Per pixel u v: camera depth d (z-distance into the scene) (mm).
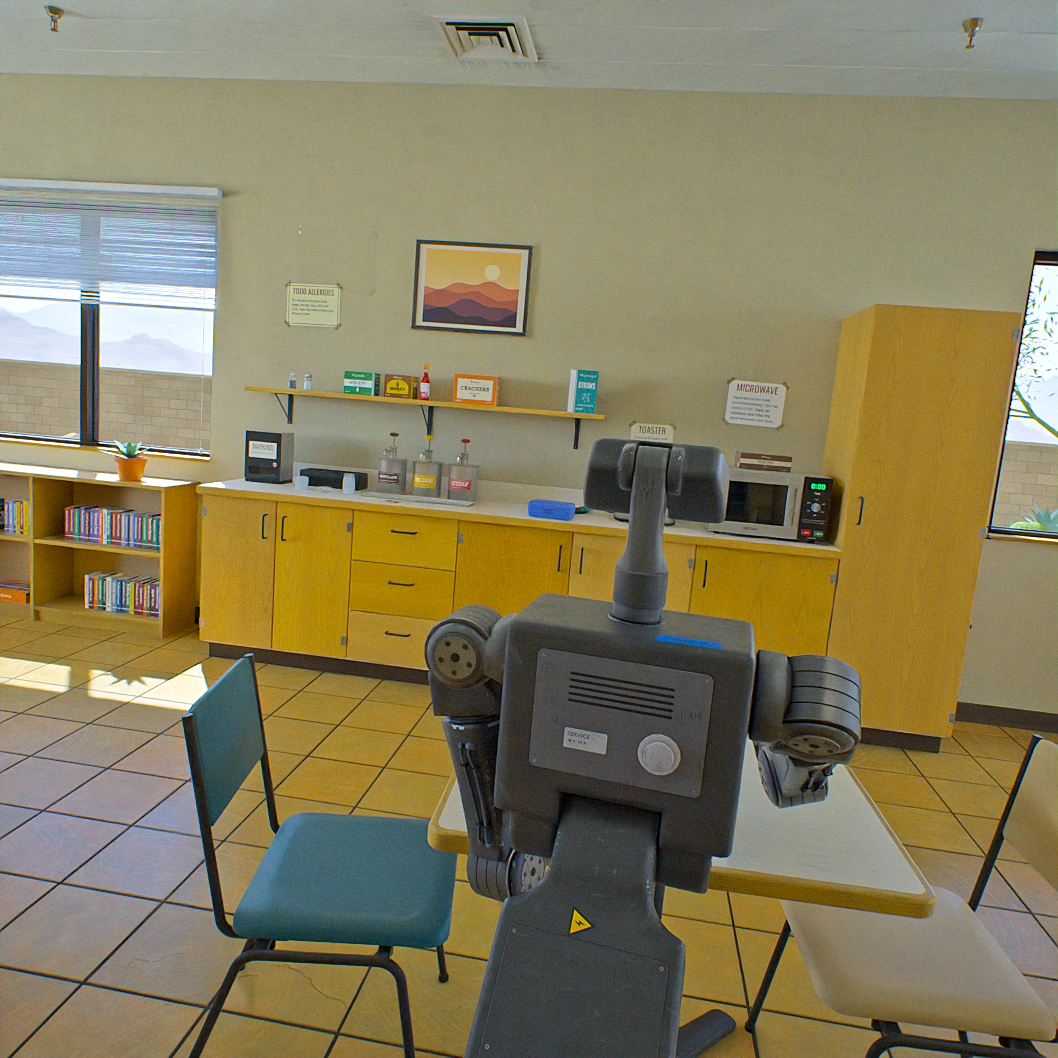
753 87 3715
